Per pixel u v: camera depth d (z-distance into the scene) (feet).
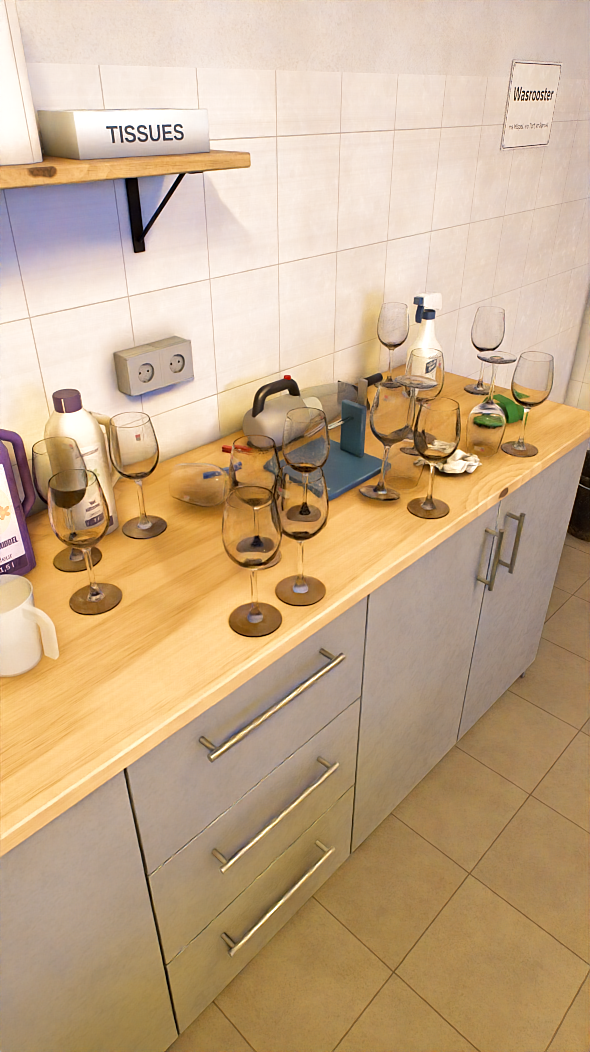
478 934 5.009
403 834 5.684
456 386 6.194
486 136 6.379
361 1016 4.563
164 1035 4.084
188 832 3.449
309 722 3.958
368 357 6.312
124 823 3.038
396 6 4.994
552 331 9.028
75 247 3.911
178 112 3.459
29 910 2.791
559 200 7.853
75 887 2.953
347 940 4.972
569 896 5.247
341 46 4.764
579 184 8.063
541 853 5.544
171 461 4.926
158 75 3.893
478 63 5.906
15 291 3.756
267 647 3.276
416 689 4.974
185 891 3.642
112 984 3.456
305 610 3.511
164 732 2.899
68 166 3.011
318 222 5.223
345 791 4.716
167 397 4.788
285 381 4.941
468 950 4.916
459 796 5.992
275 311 5.239
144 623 3.423
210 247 4.586
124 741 2.800
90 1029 3.462
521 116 6.654
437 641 4.928
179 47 3.922
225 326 4.933
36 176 2.925
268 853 4.200
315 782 4.049
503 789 6.053
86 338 4.170
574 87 7.187
